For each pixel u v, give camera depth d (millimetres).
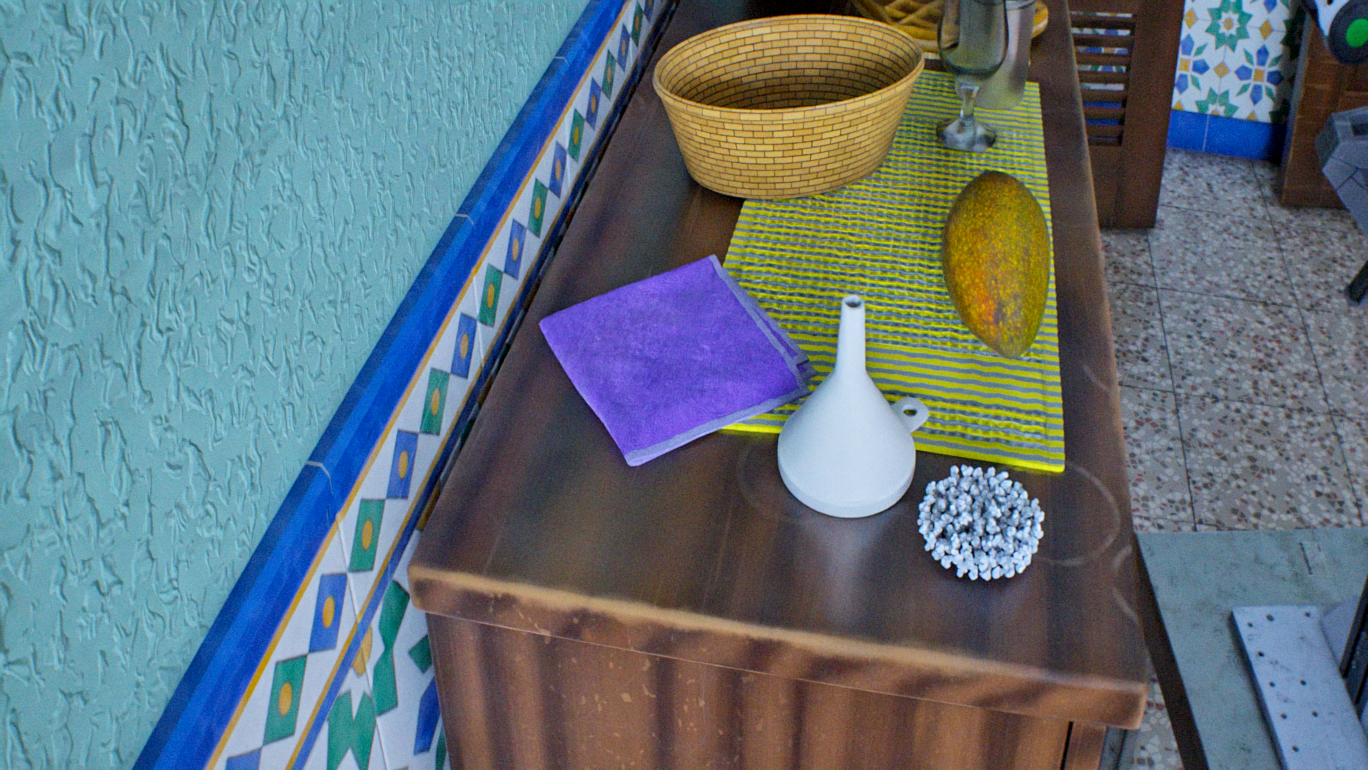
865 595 633
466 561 660
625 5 1078
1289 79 2917
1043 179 936
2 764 366
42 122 365
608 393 747
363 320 618
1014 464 702
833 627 618
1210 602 1244
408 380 666
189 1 440
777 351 769
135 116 415
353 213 597
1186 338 2463
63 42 371
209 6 454
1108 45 2595
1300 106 2718
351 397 604
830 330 798
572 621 645
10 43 345
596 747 703
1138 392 2338
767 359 763
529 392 765
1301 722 1111
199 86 454
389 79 623
